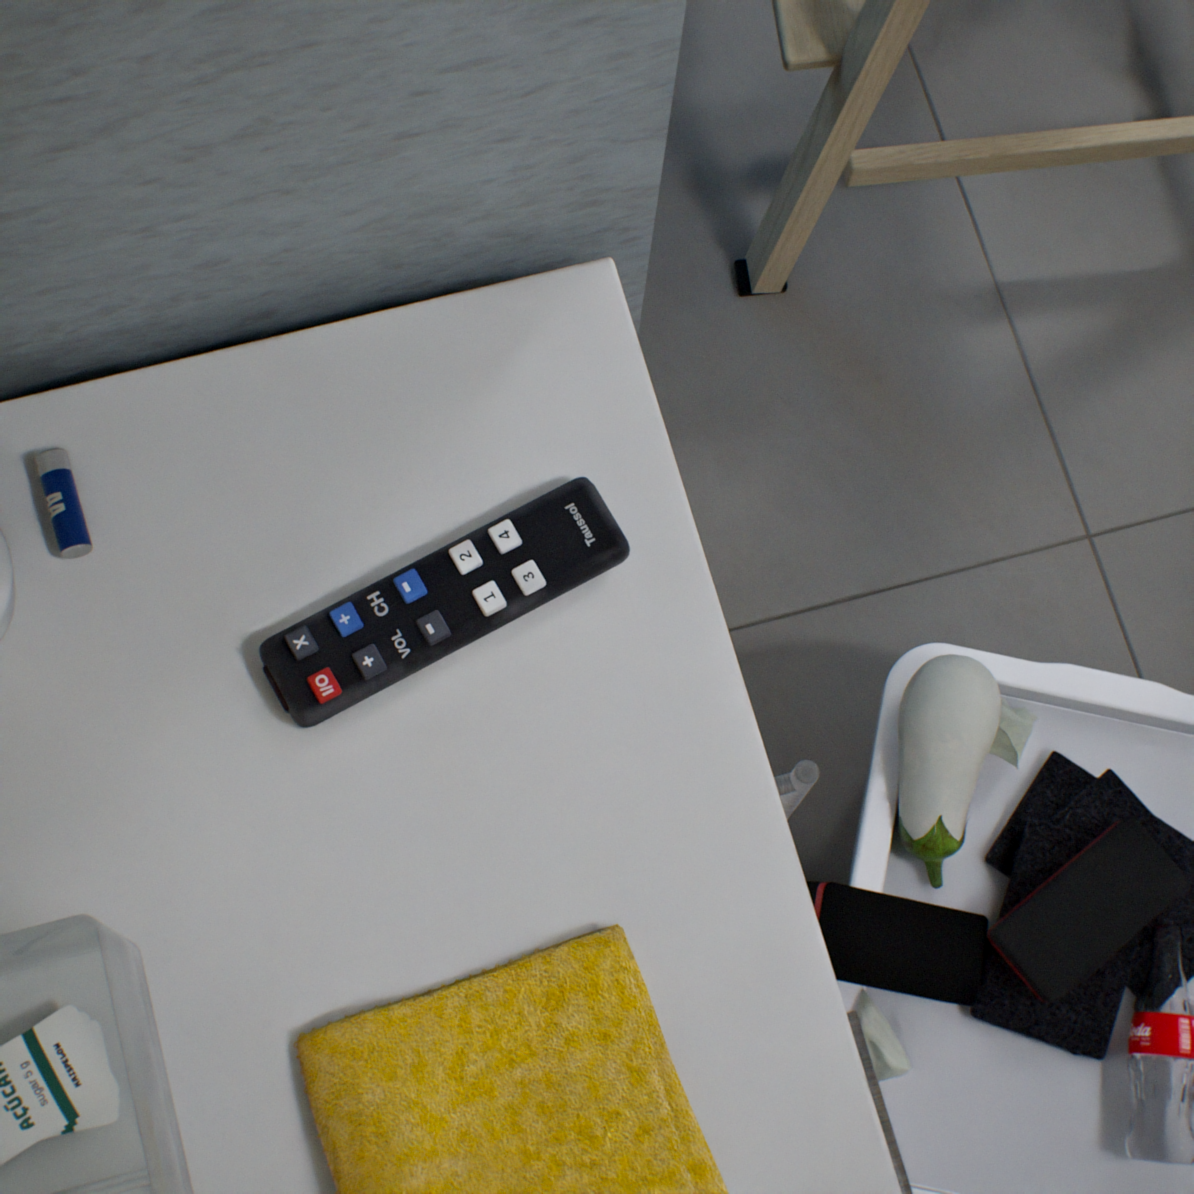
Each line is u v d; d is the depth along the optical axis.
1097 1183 1.495
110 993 0.853
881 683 1.814
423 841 0.877
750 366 1.900
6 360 0.938
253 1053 0.848
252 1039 0.850
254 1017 0.852
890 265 1.935
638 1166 0.830
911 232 1.946
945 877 1.559
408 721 0.892
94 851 0.871
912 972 1.479
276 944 0.862
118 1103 0.830
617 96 0.860
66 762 0.882
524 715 0.894
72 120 0.763
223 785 0.881
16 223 0.824
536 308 0.952
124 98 0.759
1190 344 1.920
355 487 0.923
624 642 0.905
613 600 0.911
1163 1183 1.496
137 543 0.912
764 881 0.876
